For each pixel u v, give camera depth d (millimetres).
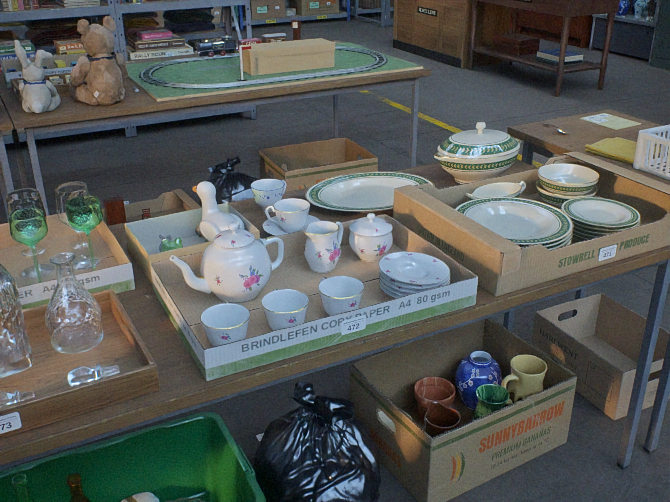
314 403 1846
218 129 5070
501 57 6330
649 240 1661
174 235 1732
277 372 1274
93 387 1151
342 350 1326
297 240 1638
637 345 2504
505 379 2064
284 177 3605
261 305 1454
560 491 1985
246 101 3092
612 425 2231
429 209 1643
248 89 3075
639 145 1922
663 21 6659
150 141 4827
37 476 1752
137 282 1553
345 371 2489
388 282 1452
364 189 2017
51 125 2757
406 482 1978
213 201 1678
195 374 1254
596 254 1589
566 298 2933
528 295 1512
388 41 8097
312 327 1291
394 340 1379
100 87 2795
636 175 1832
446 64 6989
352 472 1806
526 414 1989
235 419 2262
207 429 1911
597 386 2287
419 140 4828
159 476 1904
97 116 2785
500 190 1897
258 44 3366
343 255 1656
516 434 2002
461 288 1425
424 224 1671
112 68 2793
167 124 5185
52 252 1674
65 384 1220
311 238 1539
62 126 2777
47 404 1123
